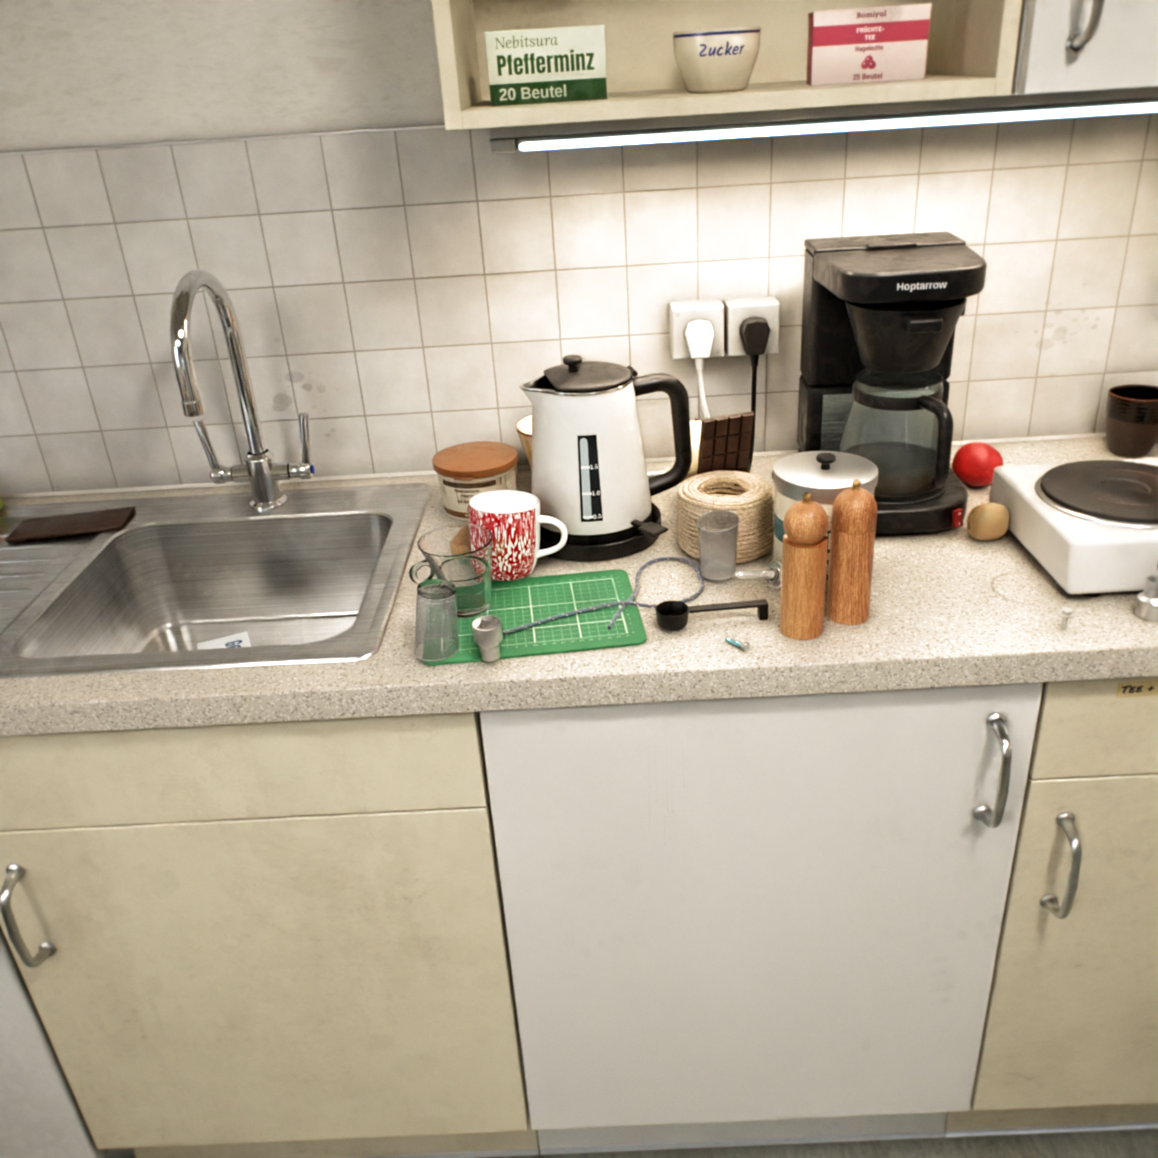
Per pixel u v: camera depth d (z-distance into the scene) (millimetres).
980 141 1364
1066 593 1133
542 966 1253
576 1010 1289
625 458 1247
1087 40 1005
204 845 1161
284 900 1200
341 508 1465
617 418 1226
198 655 1115
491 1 1276
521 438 1445
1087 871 1190
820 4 1280
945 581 1173
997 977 1268
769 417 1537
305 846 1163
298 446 1552
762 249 1425
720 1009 1290
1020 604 1117
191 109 1347
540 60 1111
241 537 1465
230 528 1460
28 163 1367
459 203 1395
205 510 1488
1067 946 1244
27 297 1447
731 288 1449
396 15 1300
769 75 1316
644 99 1077
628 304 1458
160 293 1446
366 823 1149
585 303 1457
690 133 1167
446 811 1142
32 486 1578
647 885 1194
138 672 1095
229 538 1466
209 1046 1314
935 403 1203
